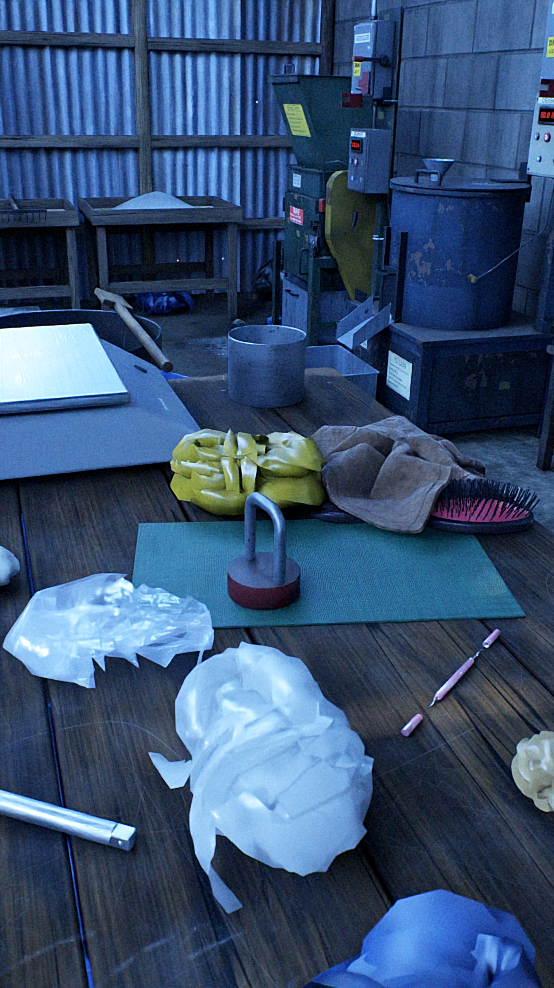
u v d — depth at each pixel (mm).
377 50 3485
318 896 462
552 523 2672
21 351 1047
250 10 5059
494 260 3098
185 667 647
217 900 459
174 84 5108
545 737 534
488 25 3698
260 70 5222
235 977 418
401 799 528
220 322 4965
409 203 3093
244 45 5081
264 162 5461
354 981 346
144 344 2103
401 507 858
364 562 795
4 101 4857
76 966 420
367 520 847
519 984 342
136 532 846
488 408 3253
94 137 5026
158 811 516
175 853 487
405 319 3254
